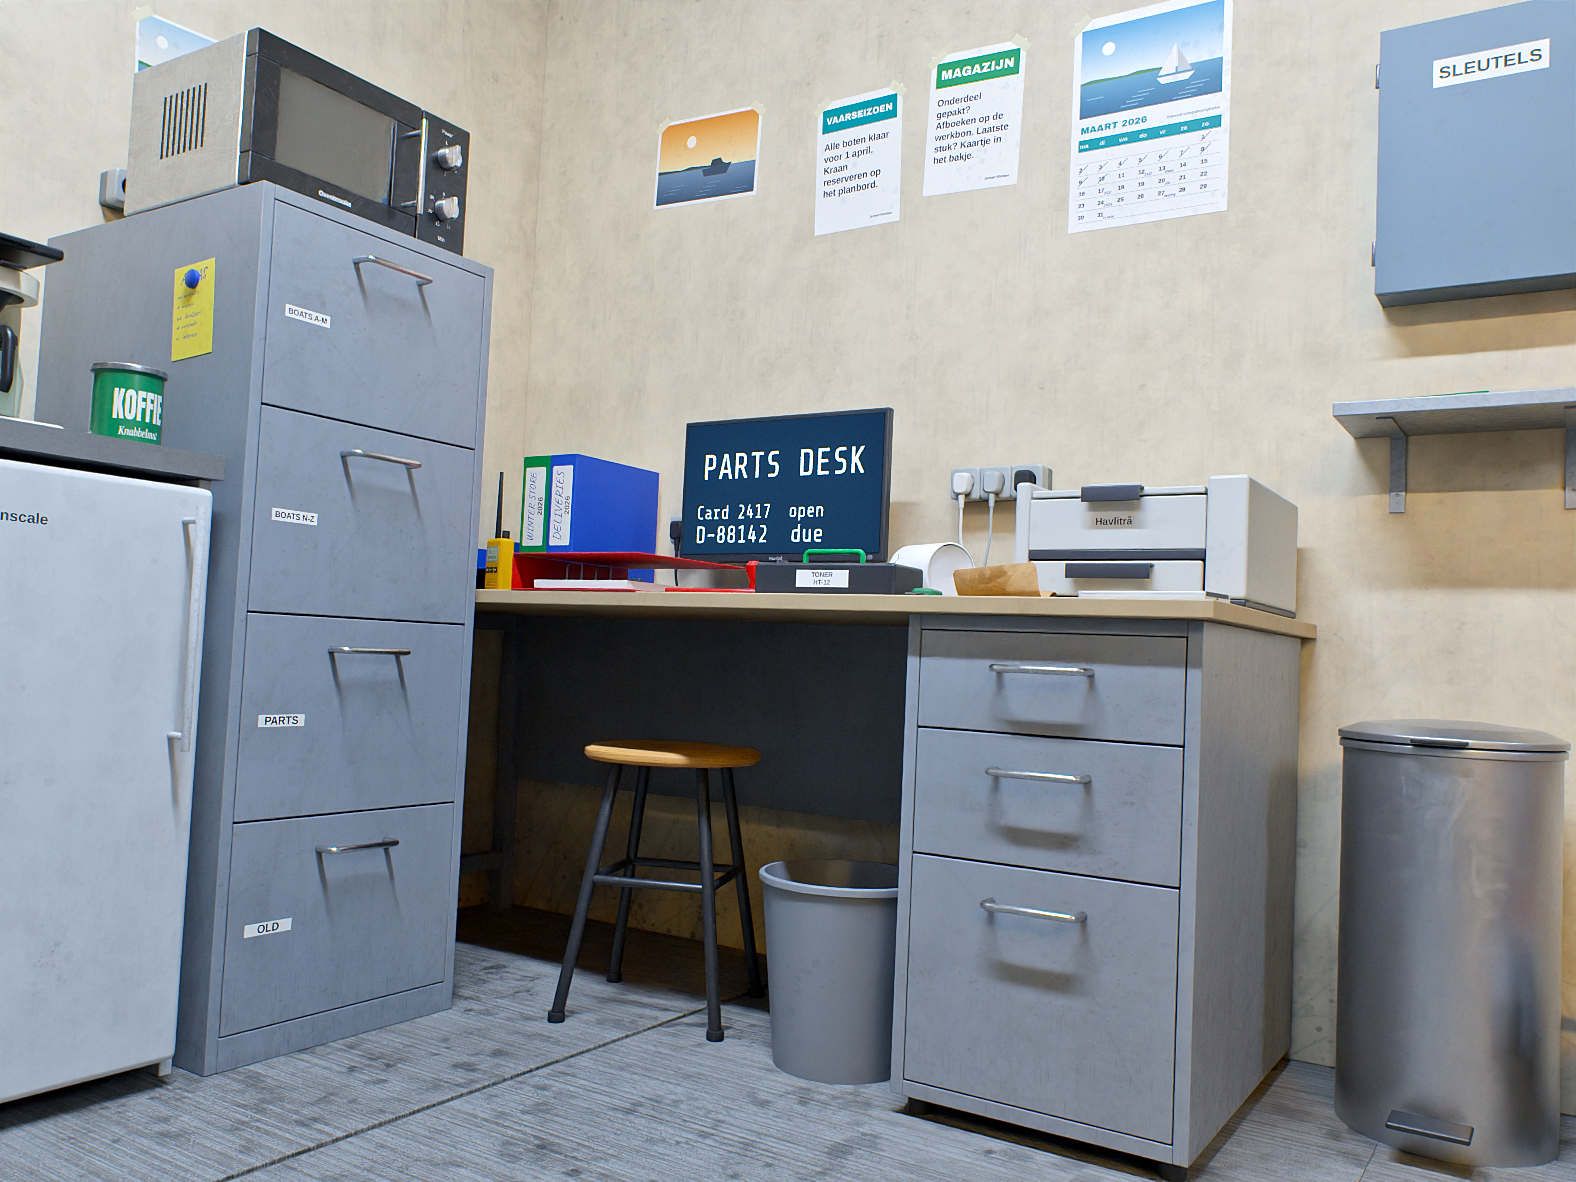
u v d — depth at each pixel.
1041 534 1.988
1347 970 1.847
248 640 1.863
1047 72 2.491
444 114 2.971
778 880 1.937
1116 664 1.655
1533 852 1.720
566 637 3.007
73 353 2.138
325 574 1.975
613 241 3.083
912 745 1.808
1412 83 2.045
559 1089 1.828
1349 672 2.120
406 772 2.114
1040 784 1.701
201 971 1.830
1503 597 2.005
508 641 3.085
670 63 3.022
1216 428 2.266
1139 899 1.619
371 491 2.047
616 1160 1.584
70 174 2.244
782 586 1.974
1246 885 1.814
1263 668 1.892
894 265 2.650
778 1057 1.963
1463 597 2.036
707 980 2.109
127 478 1.700
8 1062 1.574
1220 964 1.690
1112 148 2.407
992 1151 1.669
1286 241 2.222
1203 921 1.613
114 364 1.842
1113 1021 1.626
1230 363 2.261
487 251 3.091
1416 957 1.744
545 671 3.037
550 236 3.200
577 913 2.179
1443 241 2.005
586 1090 1.829
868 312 2.677
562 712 2.998
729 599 1.963
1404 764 1.772
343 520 2.002
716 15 2.955
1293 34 2.240
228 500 1.871
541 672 3.043
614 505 2.797
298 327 1.928
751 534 2.605
